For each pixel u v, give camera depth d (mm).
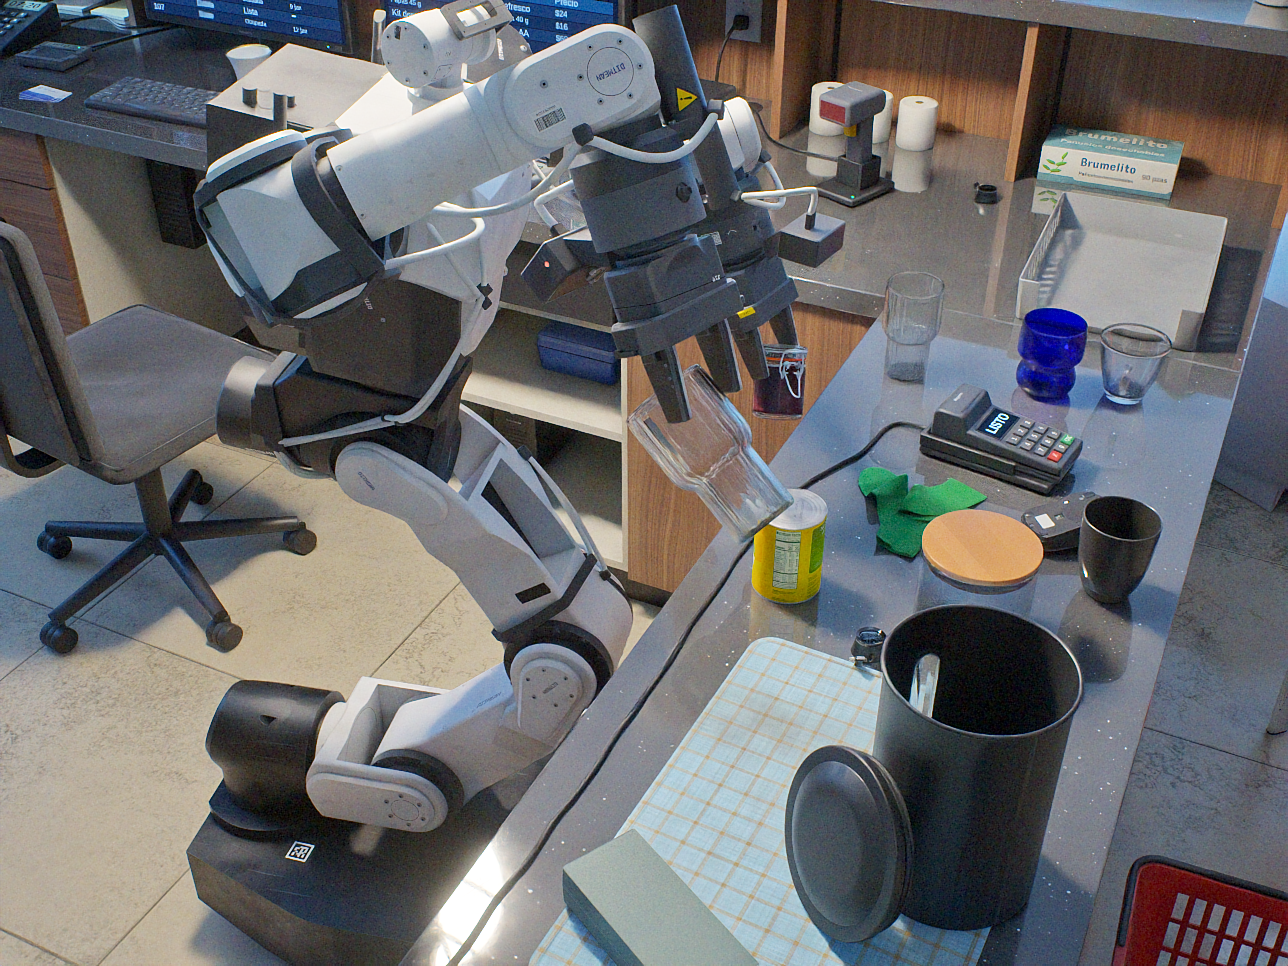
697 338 1133
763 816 1295
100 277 3037
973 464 1753
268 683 2096
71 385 2250
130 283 3122
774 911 1208
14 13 3111
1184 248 2271
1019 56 2579
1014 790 1100
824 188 2436
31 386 2250
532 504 1816
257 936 2078
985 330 2057
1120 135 2517
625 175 1031
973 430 1749
